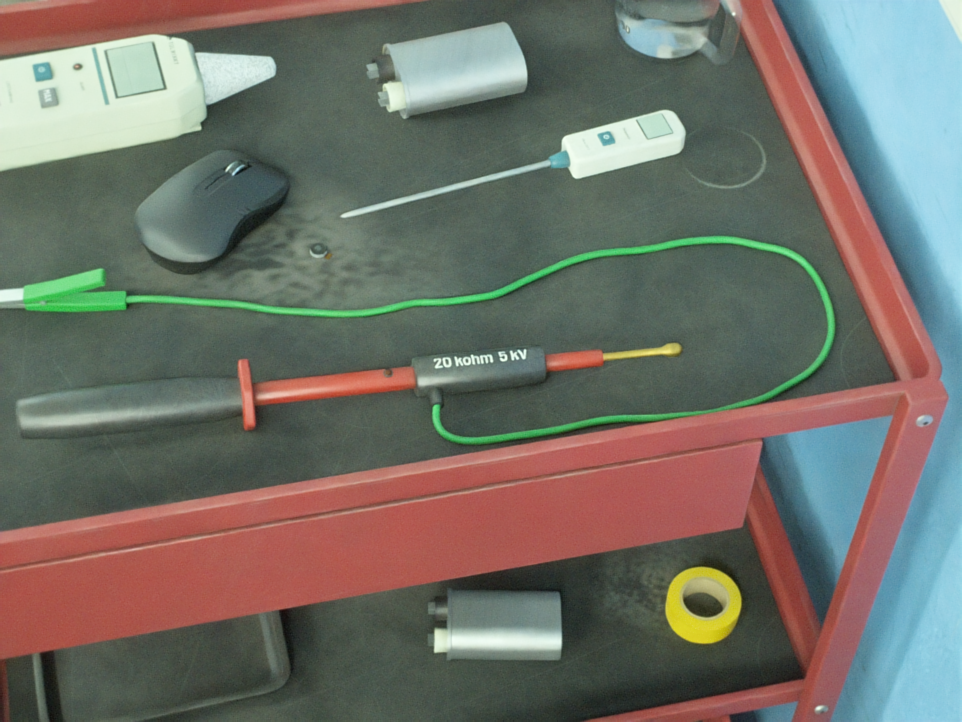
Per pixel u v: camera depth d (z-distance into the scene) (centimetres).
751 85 123.0
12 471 102.8
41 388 106.4
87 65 117.7
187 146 118.5
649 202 116.3
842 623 122.7
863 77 119.9
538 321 110.2
